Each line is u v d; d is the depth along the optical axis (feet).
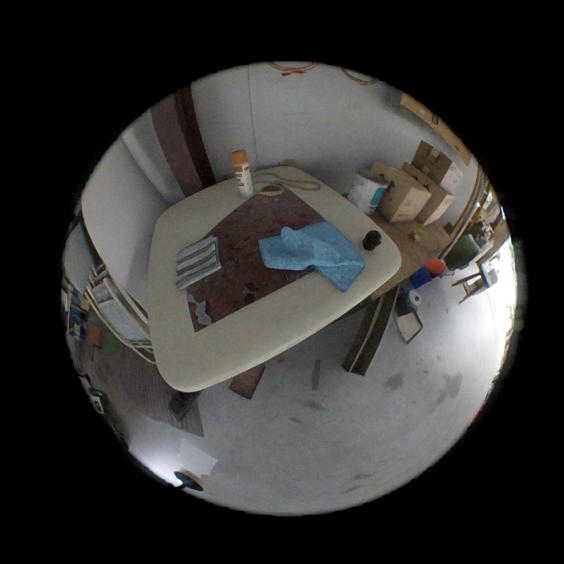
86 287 1.009
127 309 1.553
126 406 1.751
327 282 1.138
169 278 1.140
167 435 1.790
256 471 1.665
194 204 1.686
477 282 3.310
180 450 1.595
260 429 2.392
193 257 1.169
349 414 2.527
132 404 1.931
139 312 1.751
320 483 1.359
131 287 1.538
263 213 1.495
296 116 1.455
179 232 1.419
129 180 1.069
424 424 1.834
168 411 2.246
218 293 1.075
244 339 0.942
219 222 1.453
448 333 3.186
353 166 2.583
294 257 1.088
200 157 1.847
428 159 1.027
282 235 1.272
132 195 1.299
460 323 3.276
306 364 3.152
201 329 0.956
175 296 1.062
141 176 1.351
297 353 3.269
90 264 1.091
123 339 1.998
